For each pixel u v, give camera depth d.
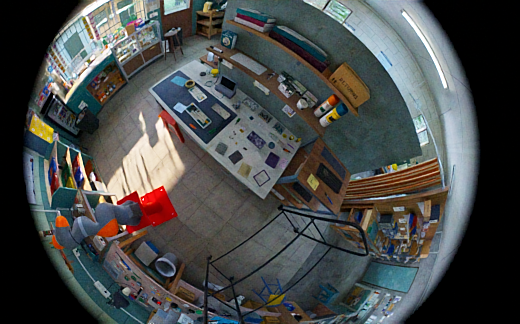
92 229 0.218
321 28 0.364
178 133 1.369
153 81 1.701
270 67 0.771
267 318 0.661
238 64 0.716
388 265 1.110
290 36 0.413
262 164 0.999
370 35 0.988
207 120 0.946
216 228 1.405
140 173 1.308
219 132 0.980
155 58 1.733
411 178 0.730
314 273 1.461
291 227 1.643
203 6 1.607
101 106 1.155
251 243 1.448
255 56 0.760
